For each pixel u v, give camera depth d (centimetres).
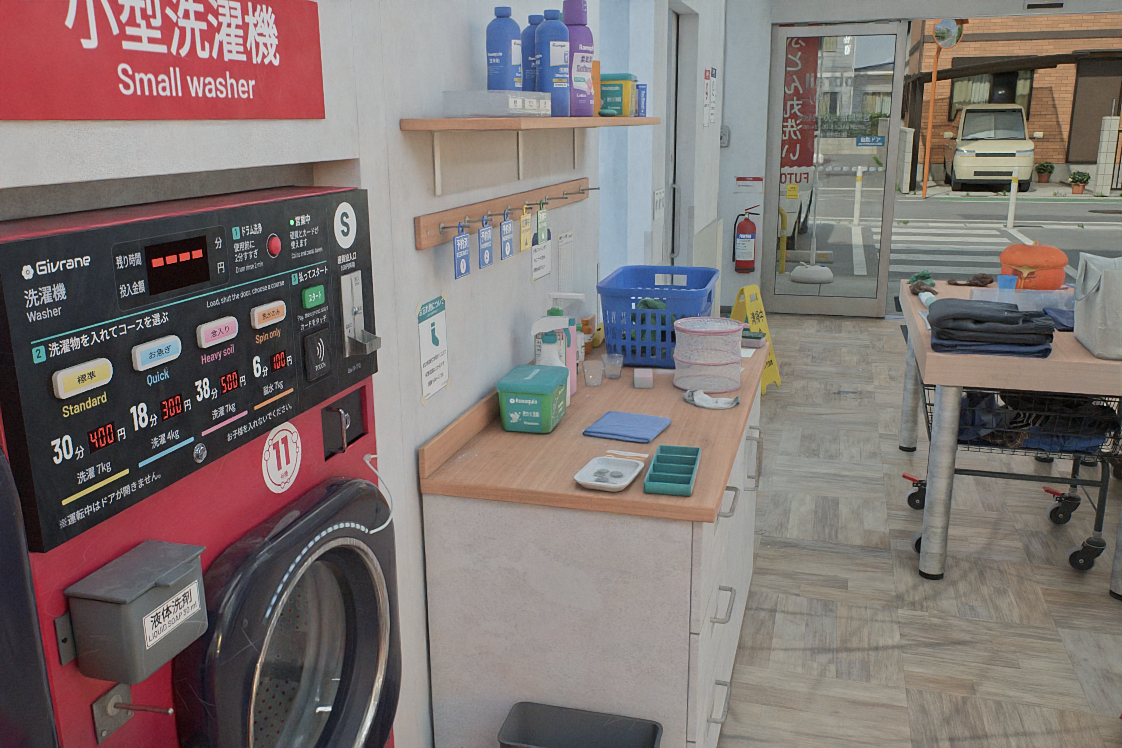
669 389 238.5
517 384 203.2
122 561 99.3
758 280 753.7
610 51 396.2
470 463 188.4
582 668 182.2
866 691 260.4
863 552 343.4
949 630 290.8
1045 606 304.4
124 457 99.5
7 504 77.4
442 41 181.0
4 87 87.0
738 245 736.3
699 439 201.2
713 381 244.2
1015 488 400.9
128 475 100.3
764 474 419.4
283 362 127.3
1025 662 273.4
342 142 147.3
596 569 176.2
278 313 124.4
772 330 702.9
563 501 173.5
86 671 95.3
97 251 94.1
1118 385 287.4
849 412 506.2
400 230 168.7
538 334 229.3
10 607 78.3
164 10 106.6
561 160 262.5
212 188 131.1
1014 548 345.4
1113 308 286.4
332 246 137.9
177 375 106.8
